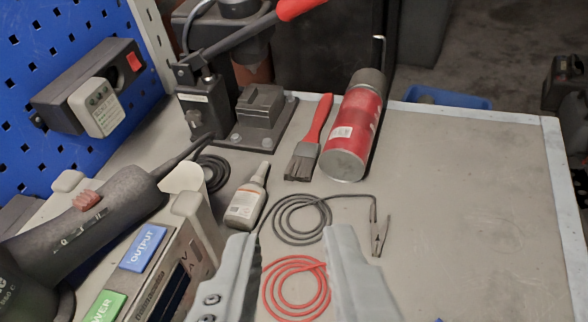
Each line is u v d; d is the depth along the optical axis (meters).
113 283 0.317
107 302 0.299
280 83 1.389
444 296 0.421
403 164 0.563
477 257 0.448
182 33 0.546
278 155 0.607
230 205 0.517
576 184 1.337
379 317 0.088
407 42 2.134
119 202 0.324
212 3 0.551
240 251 0.129
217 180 0.575
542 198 0.494
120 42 0.581
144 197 0.341
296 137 0.631
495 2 2.701
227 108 0.617
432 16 1.974
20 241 0.279
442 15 1.955
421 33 2.064
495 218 0.482
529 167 0.531
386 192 0.531
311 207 0.528
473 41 2.387
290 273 0.458
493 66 2.182
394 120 0.632
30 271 0.275
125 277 0.319
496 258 0.445
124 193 0.328
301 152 0.585
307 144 0.597
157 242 0.335
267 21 0.462
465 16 2.614
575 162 1.406
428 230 0.481
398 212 0.506
